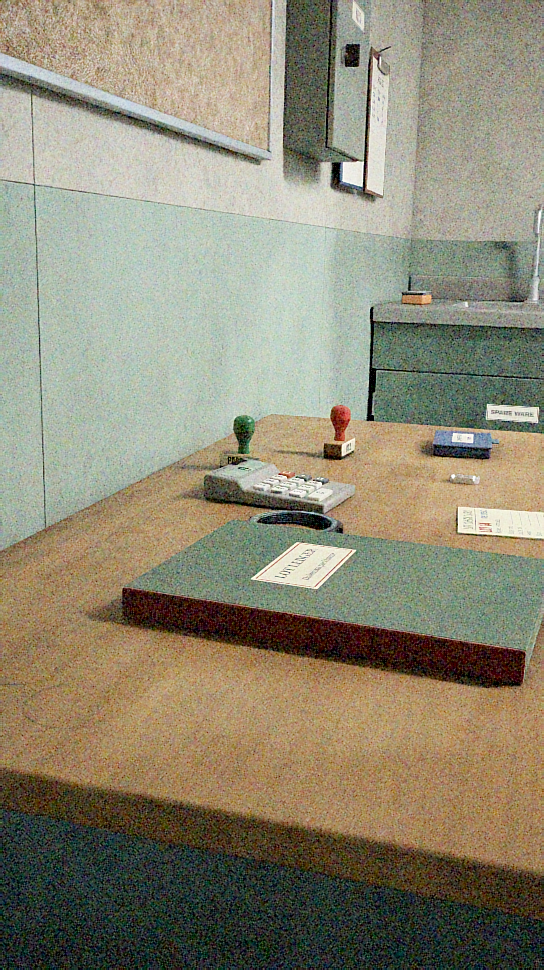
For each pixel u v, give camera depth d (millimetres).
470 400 2500
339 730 567
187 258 1276
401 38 2578
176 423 1290
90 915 546
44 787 510
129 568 847
